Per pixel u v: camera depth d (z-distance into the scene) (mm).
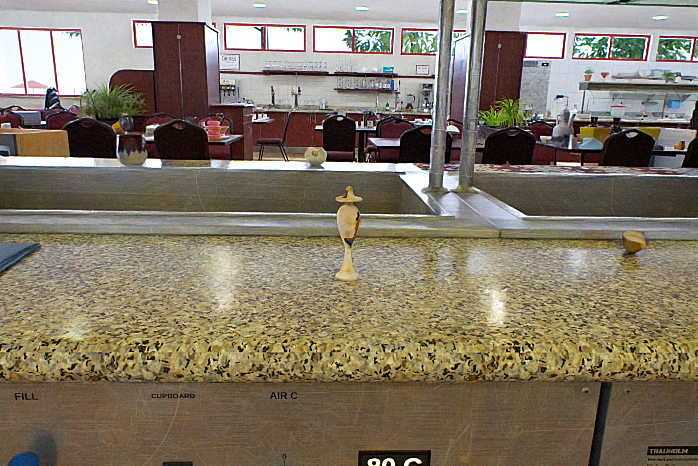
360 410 479
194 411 472
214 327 465
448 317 498
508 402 483
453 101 6976
